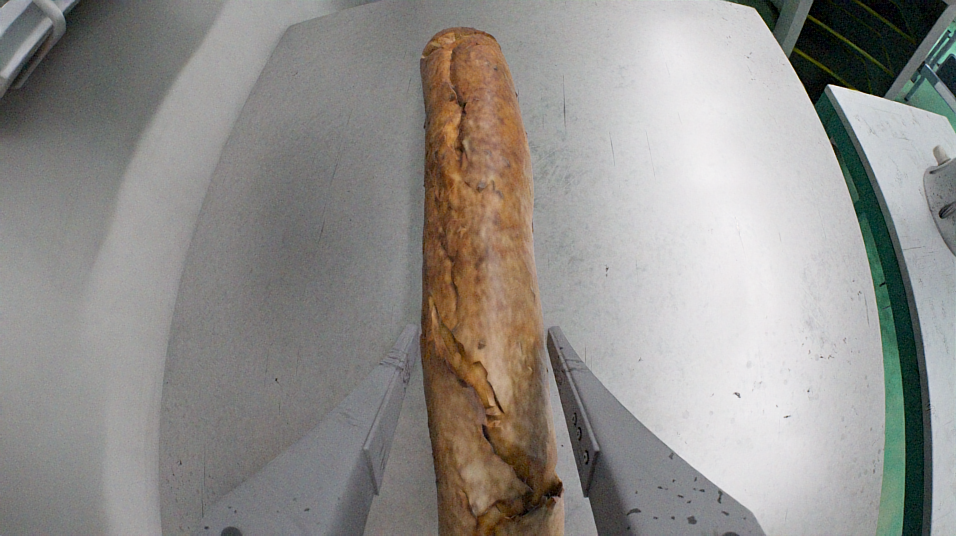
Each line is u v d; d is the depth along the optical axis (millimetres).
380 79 263
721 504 58
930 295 237
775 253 179
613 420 93
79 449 123
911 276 252
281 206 235
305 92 274
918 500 178
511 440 130
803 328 162
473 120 181
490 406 135
